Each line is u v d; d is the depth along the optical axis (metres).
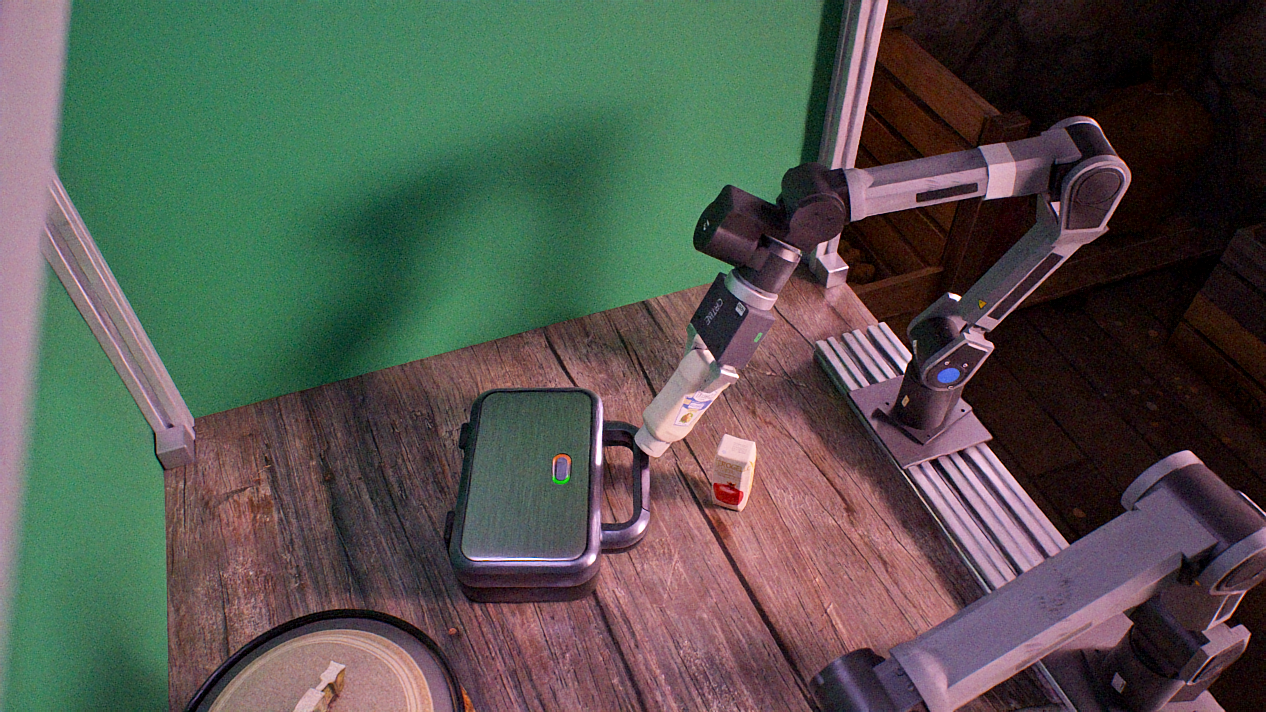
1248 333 2.205
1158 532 0.635
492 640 1.041
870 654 0.656
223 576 1.101
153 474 1.160
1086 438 2.234
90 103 0.944
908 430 1.198
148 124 0.978
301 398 1.297
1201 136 2.412
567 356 1.352
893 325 2.132
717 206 0.975
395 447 1.235
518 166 1.181
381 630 0.832
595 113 1.169
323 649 0.805
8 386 0.097
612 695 0.996
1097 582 0.630
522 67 1.088
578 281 1.357
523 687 1.003
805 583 1.089
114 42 0.913
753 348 1.030
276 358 1.252
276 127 1.030
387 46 1.013
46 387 0.898
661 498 1.175
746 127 1.274
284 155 1.056
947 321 1.131
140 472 1.111
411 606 1.071
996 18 2.371
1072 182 0.908
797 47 1.213
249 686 0.783
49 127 0.135
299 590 1.087
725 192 0.969
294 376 1.285
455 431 1.254
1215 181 2.607
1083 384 2.356
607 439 1.185
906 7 2.244
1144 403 2.311
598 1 1.066
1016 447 2.216
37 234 0.117
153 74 0.946
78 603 0.835
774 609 1.066
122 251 1.066
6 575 0.085
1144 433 2.245
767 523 1.148
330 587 1.089
